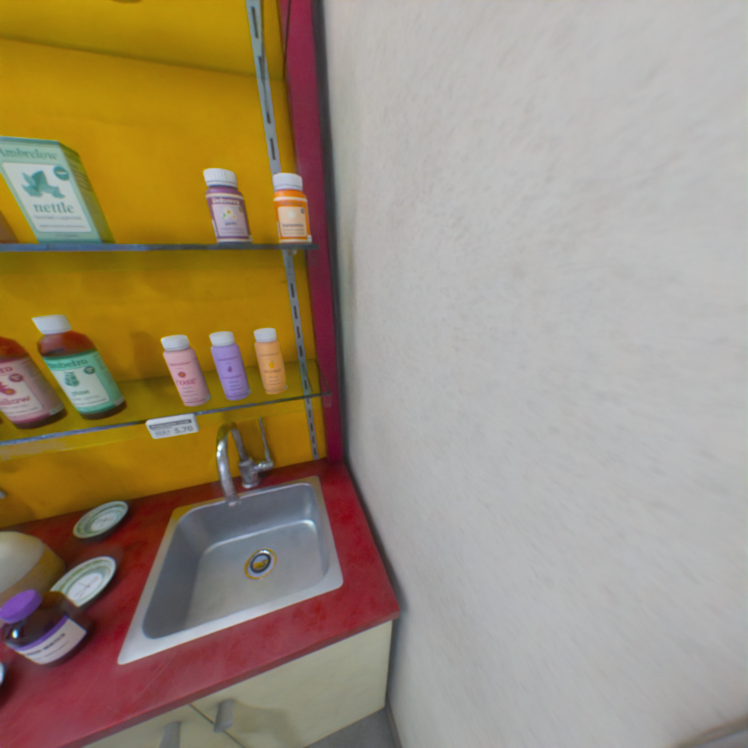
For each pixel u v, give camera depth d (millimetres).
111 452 621
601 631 146
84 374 384
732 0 77
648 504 116
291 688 539
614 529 131
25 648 371
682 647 113
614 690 144
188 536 660
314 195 477
